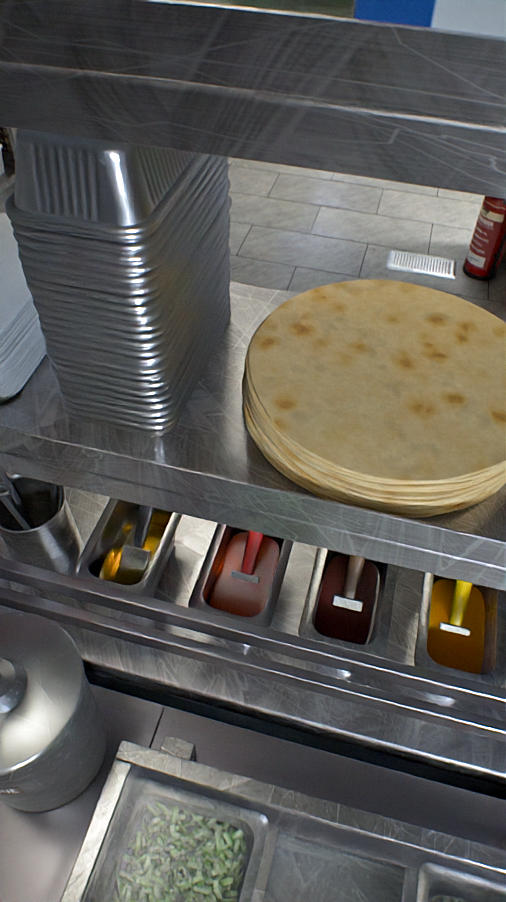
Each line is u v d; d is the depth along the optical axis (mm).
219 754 813
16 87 288
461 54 234
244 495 480
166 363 485
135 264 415
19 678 643
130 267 413
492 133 251
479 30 246
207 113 275
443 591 862
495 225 2778
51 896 708
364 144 268
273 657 858
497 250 2872
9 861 729
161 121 283
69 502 1016
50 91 286
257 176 3614
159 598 911
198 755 812
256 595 853
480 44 230
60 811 765
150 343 463
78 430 540
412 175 272
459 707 819
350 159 274
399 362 538
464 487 471
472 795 787
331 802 713
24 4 260
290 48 247
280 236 3204
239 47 252
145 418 523
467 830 761
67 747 665
